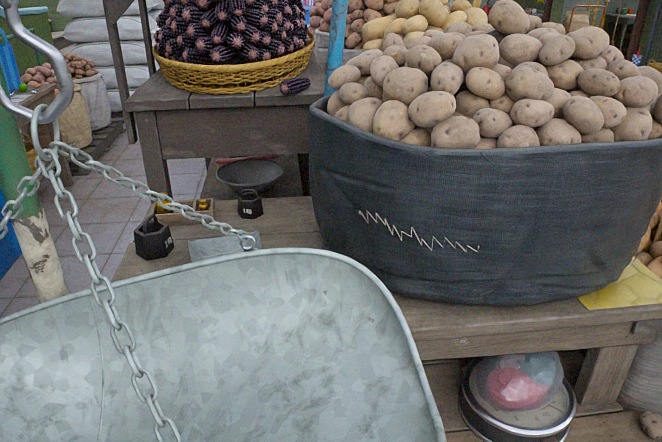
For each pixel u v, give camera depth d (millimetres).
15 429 530
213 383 567
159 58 1381
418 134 827
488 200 783
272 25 1313
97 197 3561
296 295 573
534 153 744
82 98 3963
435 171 785
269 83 1401
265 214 1284
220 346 580
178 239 1179
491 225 805
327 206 971
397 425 447
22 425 536
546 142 768
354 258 974
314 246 1139
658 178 837
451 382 1195
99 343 587
